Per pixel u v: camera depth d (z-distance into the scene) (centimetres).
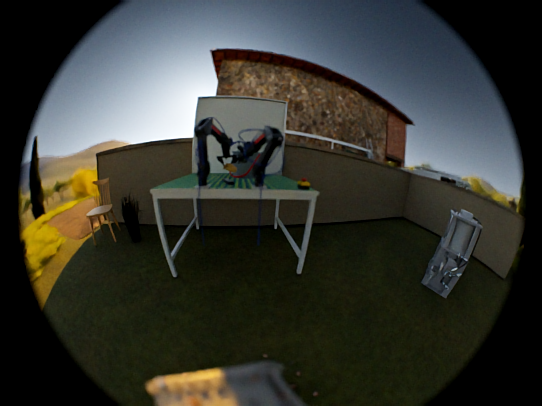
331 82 548.0
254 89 501.8
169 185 91.3
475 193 94.3
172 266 98.0
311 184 226.7
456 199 150.6
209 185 92.6
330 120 614.9
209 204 200.8
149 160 158.8
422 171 519.0
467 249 47.3
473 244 40.2
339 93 573.4
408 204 299.8
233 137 170.3
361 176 245.3
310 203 107.6
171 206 187.4
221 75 446.4
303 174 218.7
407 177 286.1
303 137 616.6
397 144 753.1
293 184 125.3
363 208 270.3
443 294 60.6
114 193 152.0
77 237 83.6
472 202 104.2
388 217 305.1
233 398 11.7
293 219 238.5
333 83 551.8
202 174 85.7
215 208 204.6
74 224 103.1
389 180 268.8
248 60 443.1
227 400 10.7
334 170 228.5
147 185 168.2
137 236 133.3
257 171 93.1
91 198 250.7
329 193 239.4
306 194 102.2
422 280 93.5
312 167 218.4
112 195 151.4
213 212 205.6
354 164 234.0
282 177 171.9
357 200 259.6
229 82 467.0
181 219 196.8
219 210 206.8
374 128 678.0
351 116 626.4
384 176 261.1
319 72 509.2
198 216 202.0
